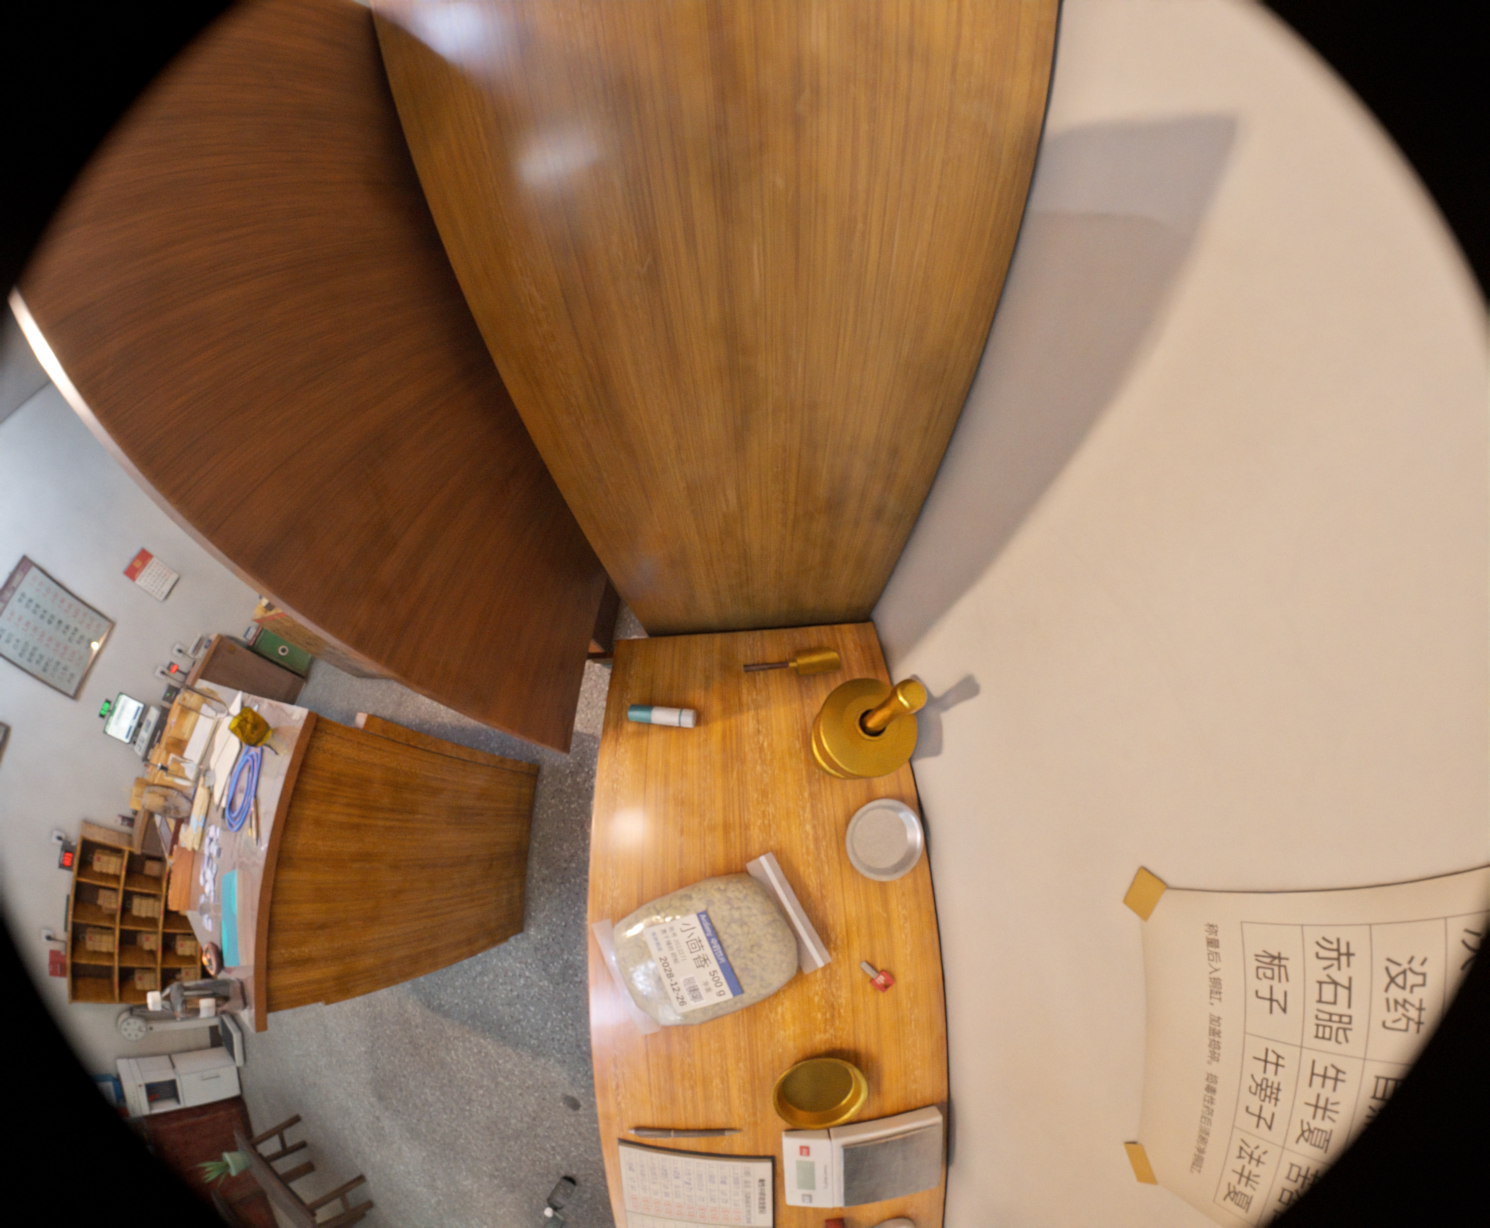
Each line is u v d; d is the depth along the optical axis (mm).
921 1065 146
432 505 173
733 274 139
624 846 327
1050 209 65
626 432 231
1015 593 197
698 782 373
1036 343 125
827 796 355
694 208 103
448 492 187
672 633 525
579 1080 429
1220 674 57
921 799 341
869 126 59
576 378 186
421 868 507
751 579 413
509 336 148
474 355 175
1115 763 108
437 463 170
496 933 653
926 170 75
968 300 139
